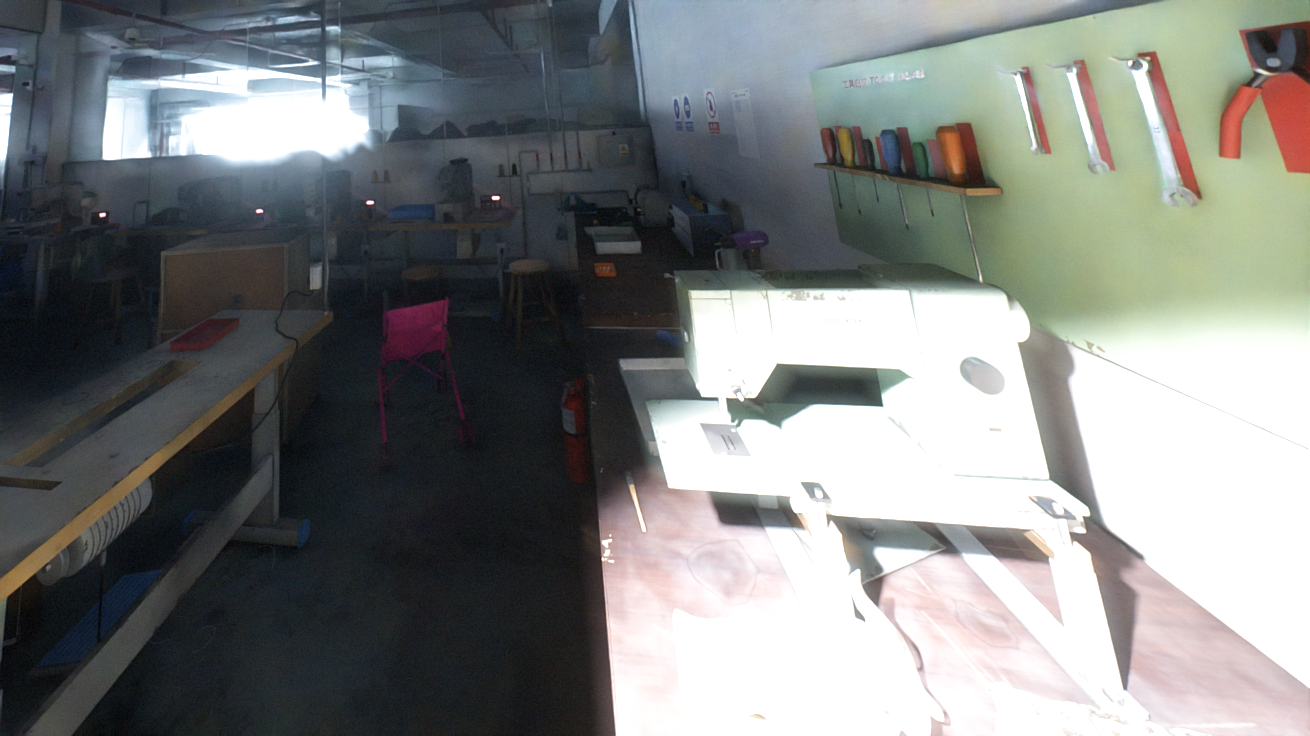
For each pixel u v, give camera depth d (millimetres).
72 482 994
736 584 606
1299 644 484
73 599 1466
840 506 552
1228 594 536
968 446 561
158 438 1125
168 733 1115
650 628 561
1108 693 464
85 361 3138
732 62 1929
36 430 1192
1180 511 573
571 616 1317
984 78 766
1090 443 670
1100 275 622
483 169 4139
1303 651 482
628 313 1464
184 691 1198
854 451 614
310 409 2408
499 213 3720
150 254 4413
